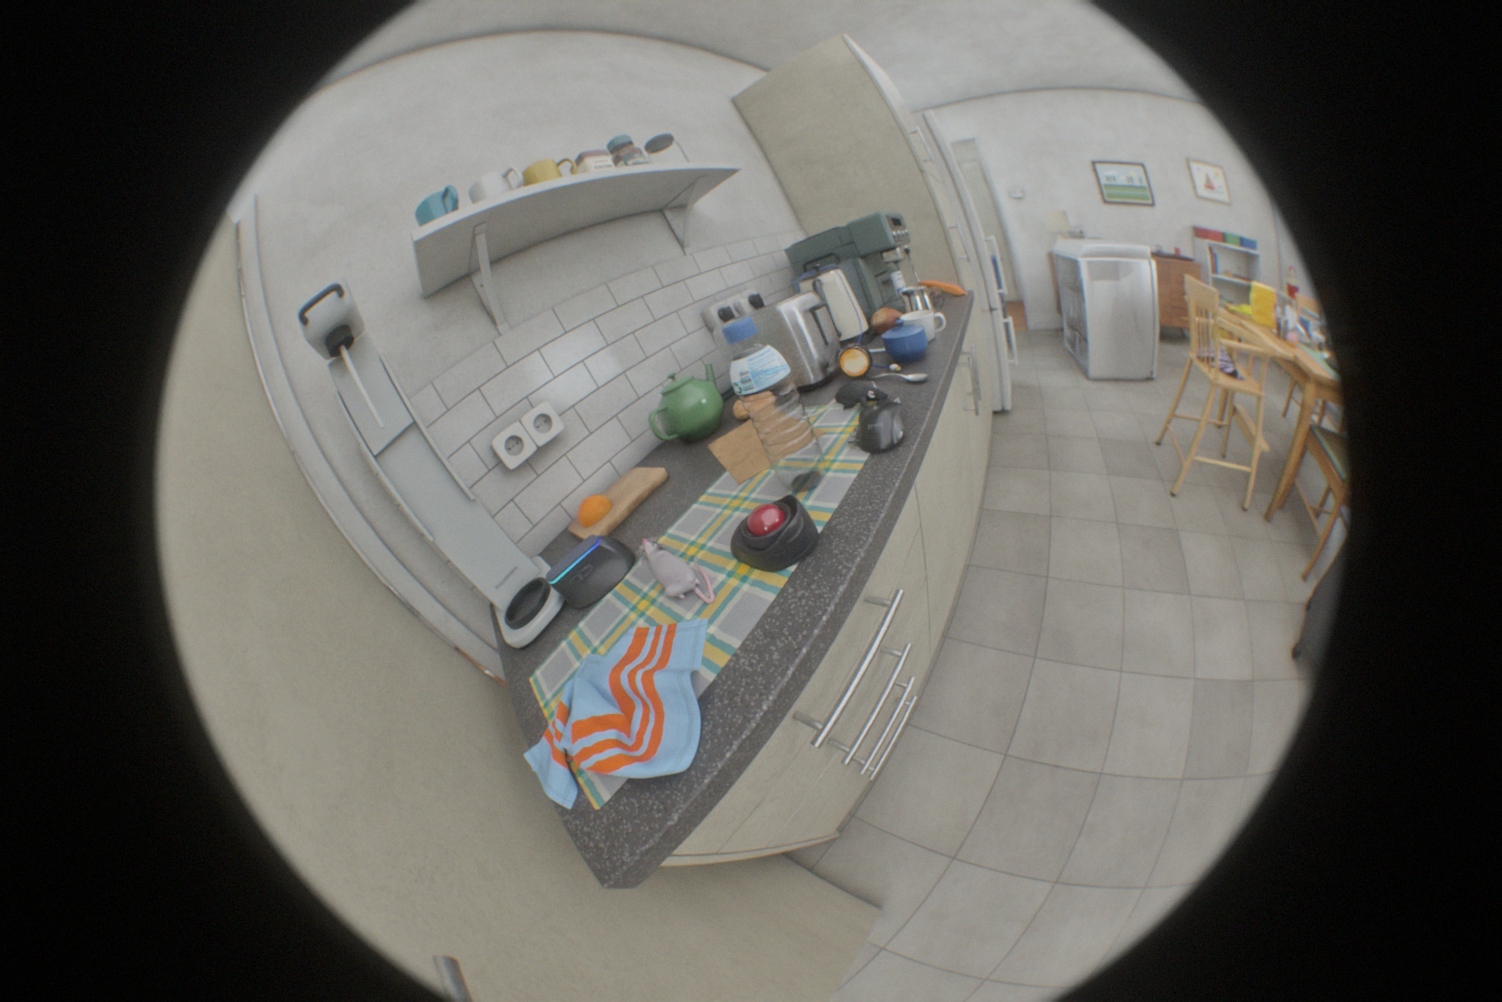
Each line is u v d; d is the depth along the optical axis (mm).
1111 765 327
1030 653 750
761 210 986
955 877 343
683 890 256
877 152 754
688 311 828
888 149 724
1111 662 544
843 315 764
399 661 271
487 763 272
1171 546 598
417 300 364
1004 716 653
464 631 485
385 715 169
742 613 292
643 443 782
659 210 713
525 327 543
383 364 269
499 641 413
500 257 461
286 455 183
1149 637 491
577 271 602
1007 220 1884
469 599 508
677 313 805
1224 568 348
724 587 329
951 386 662
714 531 415
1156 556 631
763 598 297
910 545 487
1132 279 883
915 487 482
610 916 136
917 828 517
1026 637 796
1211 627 304
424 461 341
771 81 657
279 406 163
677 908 204
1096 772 346
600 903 151
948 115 1394
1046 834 305
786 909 287
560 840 230
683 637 294
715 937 162
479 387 497
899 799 613
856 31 508
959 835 444
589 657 315
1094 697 512
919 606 587
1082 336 1498
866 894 399
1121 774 283
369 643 228
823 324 637
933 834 482
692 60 594
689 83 633
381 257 270
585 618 377
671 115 640
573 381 640
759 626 274
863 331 794
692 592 342
